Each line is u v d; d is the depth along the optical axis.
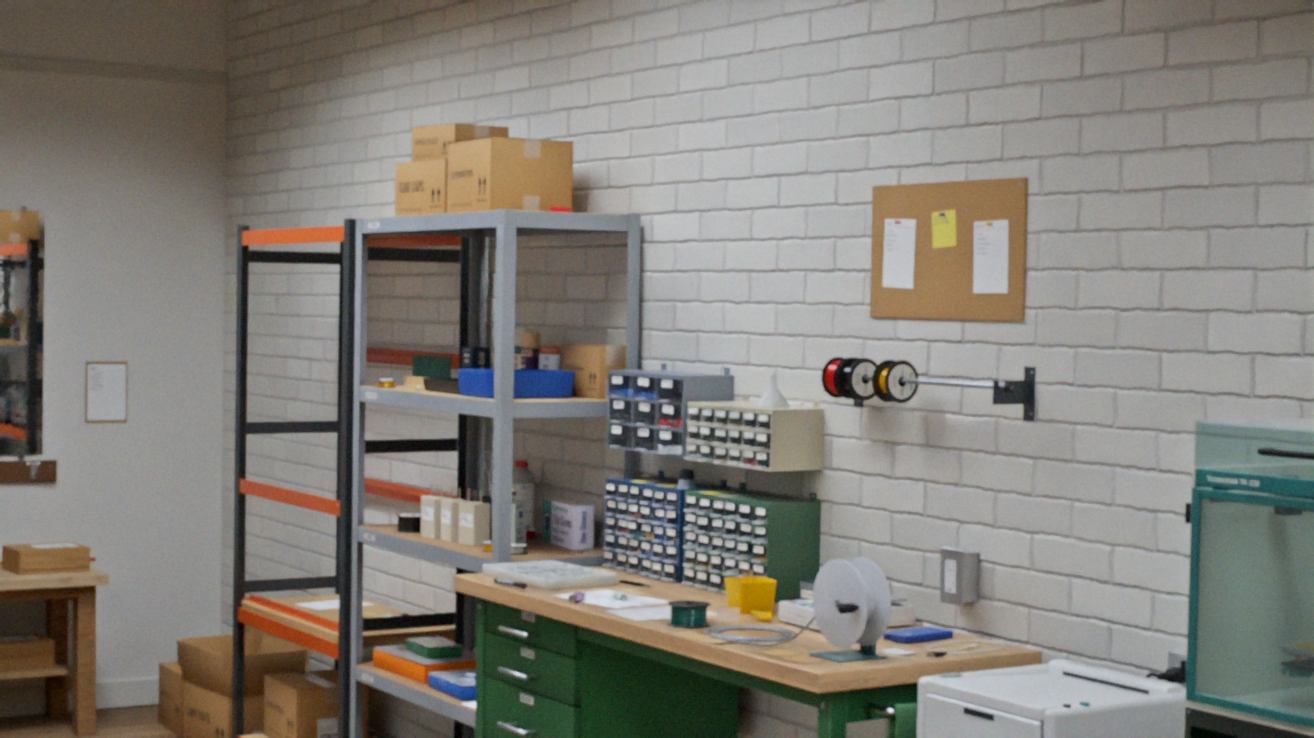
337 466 6.975
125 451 7.865
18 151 7.609
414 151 5.905
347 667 6.045
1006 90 4.239
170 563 7.974
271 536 7.635
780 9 4.910
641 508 5.146
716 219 5.142
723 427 4.855
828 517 4.753
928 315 4.441
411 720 6.626
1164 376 3.868
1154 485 3.890
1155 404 3.888
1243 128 3.703
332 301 7.154
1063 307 4.098
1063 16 4.096
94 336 7.786
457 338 6.345
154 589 7.944
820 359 4.779
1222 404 3.747
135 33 7.825
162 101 7.891
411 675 5.762
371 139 6.880
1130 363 3.943
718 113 5.133
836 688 3.850
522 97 5.992
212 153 8.004
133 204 7.846
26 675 7.377
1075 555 4.070
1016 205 4.205
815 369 4.795
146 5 7.844
